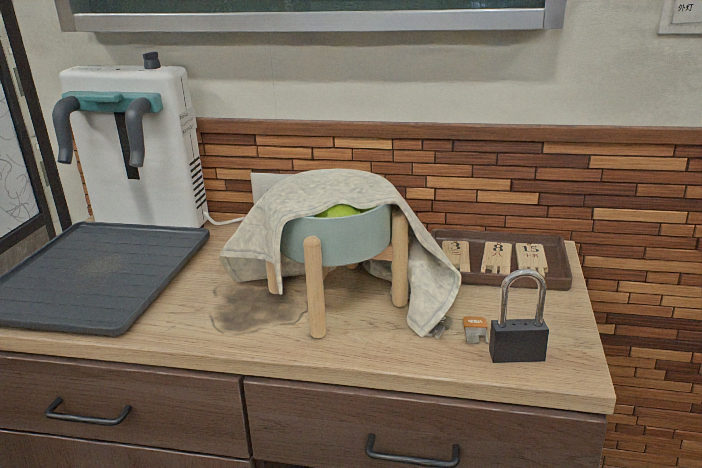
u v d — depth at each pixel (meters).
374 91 1.051
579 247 1.097
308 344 0.835
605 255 1.090
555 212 1.075
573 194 1.057
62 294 0.956
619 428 1.247
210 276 1.010
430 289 0.855
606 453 1.282
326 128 1.082
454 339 0.833
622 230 1.064
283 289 0.965
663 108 0.972
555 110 1.005
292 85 1.075
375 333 0.852
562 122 1.011
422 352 0.810
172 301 0.946
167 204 1.123
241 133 1.120
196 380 0.836
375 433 0.814
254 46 1.058
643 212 1.044
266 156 1.136
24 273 1.021
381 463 0.836
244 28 0.973
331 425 0.823
